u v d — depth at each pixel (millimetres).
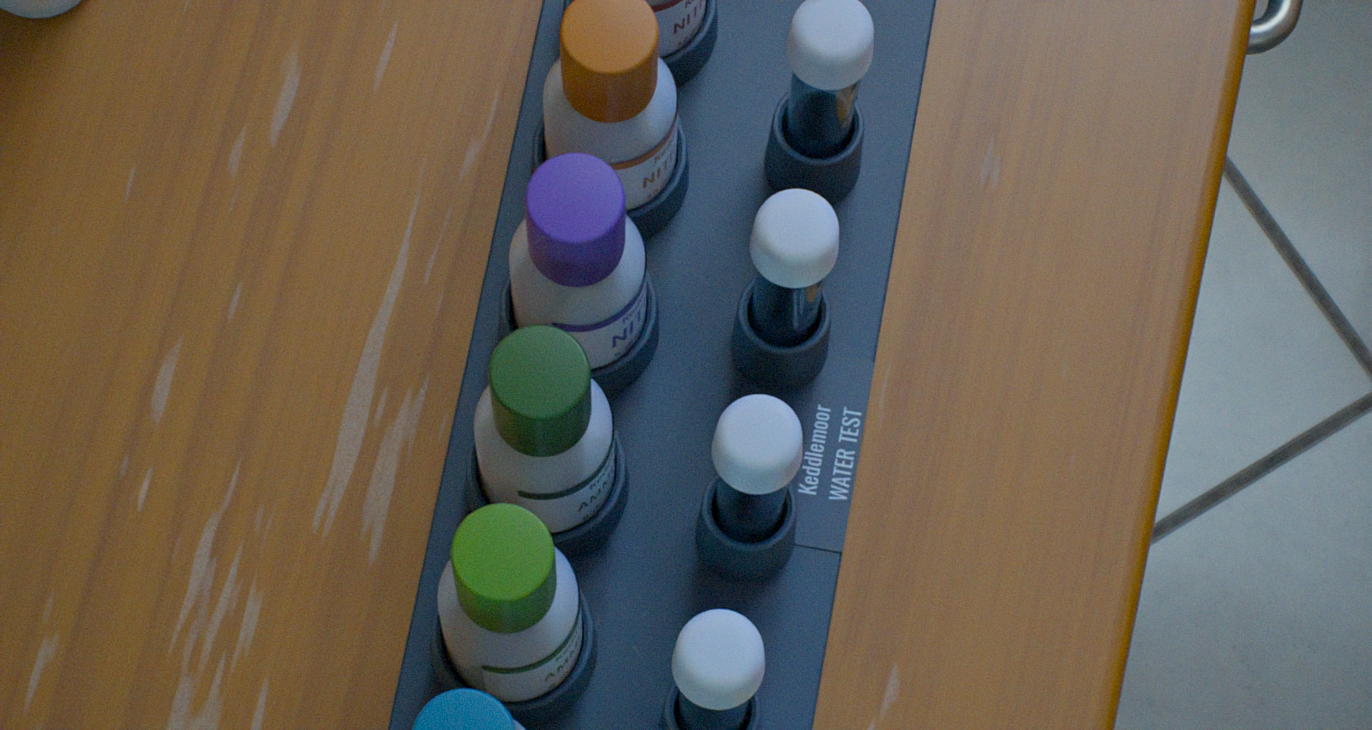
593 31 742
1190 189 829
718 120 829
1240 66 843
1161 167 831
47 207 823
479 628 730
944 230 825
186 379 809
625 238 751
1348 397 1657
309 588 792
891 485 803
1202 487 1641
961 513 801
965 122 834
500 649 732
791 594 789
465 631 732
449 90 835
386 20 841
